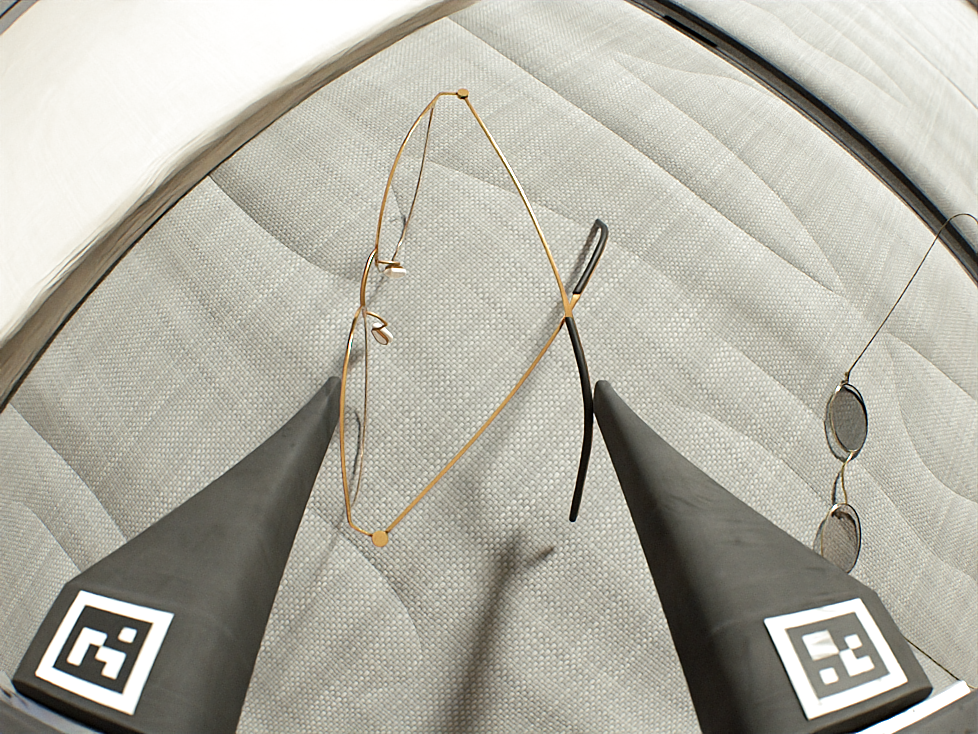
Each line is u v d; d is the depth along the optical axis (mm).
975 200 232
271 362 178
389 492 167
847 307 196
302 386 176
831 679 54
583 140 214
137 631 57
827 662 57
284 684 147
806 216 212
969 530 167
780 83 261
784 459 175
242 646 69
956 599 156
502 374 181
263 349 179
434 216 197
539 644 155
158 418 170
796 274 200
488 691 150
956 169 237
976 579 159
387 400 176
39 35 255
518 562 163
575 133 215
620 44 241
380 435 173
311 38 209
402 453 171
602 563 163
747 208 210
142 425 170
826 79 249
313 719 144
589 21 247
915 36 280
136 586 65
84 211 173
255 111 199
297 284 187
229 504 88
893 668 53
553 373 182
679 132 221
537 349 184
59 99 182
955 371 191
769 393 182
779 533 85
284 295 185
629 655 154
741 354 187
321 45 210
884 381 186
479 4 247
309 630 153
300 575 158
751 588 72
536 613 158
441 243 194
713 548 82
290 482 100
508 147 210
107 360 177
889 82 253
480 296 188
